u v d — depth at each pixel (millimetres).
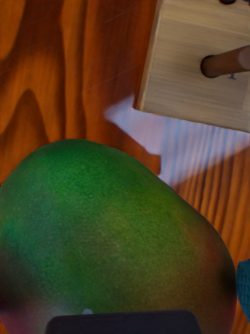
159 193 195
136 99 340
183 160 349
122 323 95
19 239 177
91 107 339
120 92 338
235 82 308
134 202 183
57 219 175
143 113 342
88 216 175
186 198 354
